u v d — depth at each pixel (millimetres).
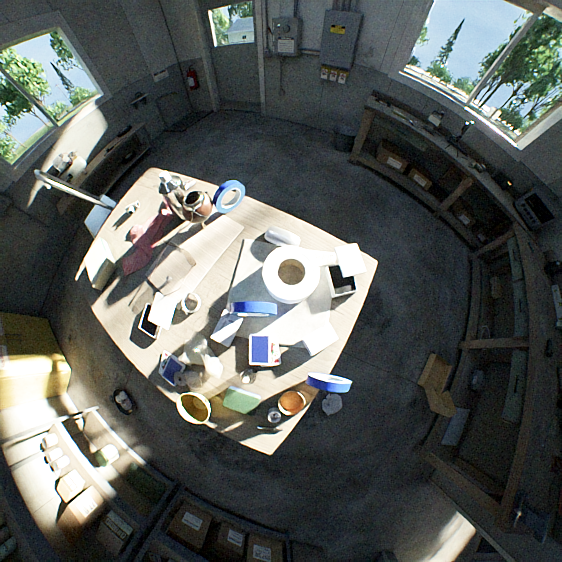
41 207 1015
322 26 694
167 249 620
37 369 698
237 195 642
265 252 614
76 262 1578
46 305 1371
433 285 1447
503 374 724
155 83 1437
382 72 901
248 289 579
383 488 775
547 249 591
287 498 825
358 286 579
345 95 1423
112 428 976
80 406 995
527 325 494
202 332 540
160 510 603
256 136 2080
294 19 658
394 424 1054
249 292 576
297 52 1024
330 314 554
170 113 2168
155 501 645
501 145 661
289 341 531
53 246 1386
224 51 1258
